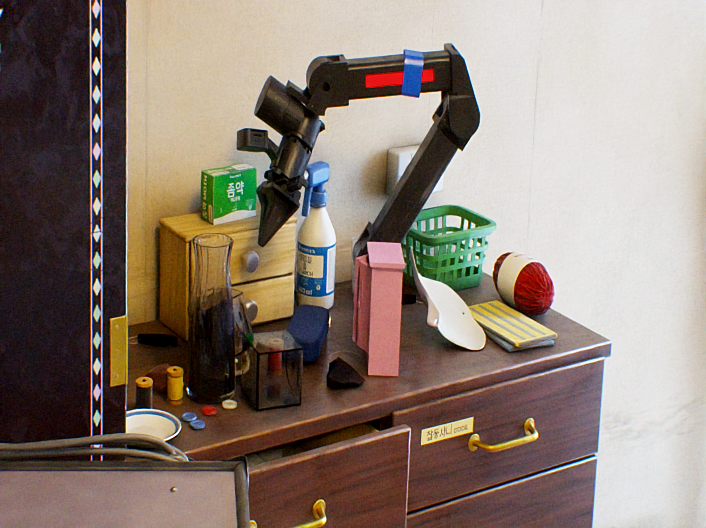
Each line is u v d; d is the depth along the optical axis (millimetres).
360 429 2567
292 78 2855
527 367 2693
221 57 2758
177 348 2662
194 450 2319
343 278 3019
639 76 3382
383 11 2946
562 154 3295
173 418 2369
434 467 2601
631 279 3498
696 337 3668
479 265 3003
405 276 2995
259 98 2676
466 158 3141
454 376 2618
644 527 3698
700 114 3519
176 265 2694
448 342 2753
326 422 2456
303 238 2831
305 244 2828
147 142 2706
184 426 2389
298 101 2657
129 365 2587
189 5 2700
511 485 2717
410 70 2654
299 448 2730
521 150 3224
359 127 2968
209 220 2716
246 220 2744
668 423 3672
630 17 3329
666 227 3530
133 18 2642
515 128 3202
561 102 3263
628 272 3488
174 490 1611
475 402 2626
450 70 2667
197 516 1567
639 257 3499
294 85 2675
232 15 2754
